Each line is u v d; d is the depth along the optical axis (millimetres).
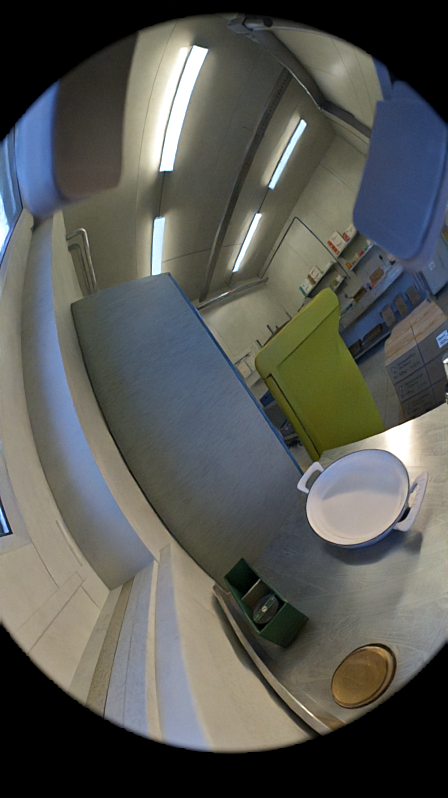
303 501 442
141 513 306
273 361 1022
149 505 418
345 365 960
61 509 162
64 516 160
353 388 951
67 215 717
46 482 160
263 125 919
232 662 84
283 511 560
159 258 2015
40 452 172
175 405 558
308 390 998
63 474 185
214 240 2527
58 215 460
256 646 126
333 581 176
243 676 61
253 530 502
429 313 673
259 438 627
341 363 966
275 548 361
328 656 62
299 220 3014
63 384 231
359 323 3157
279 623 133
